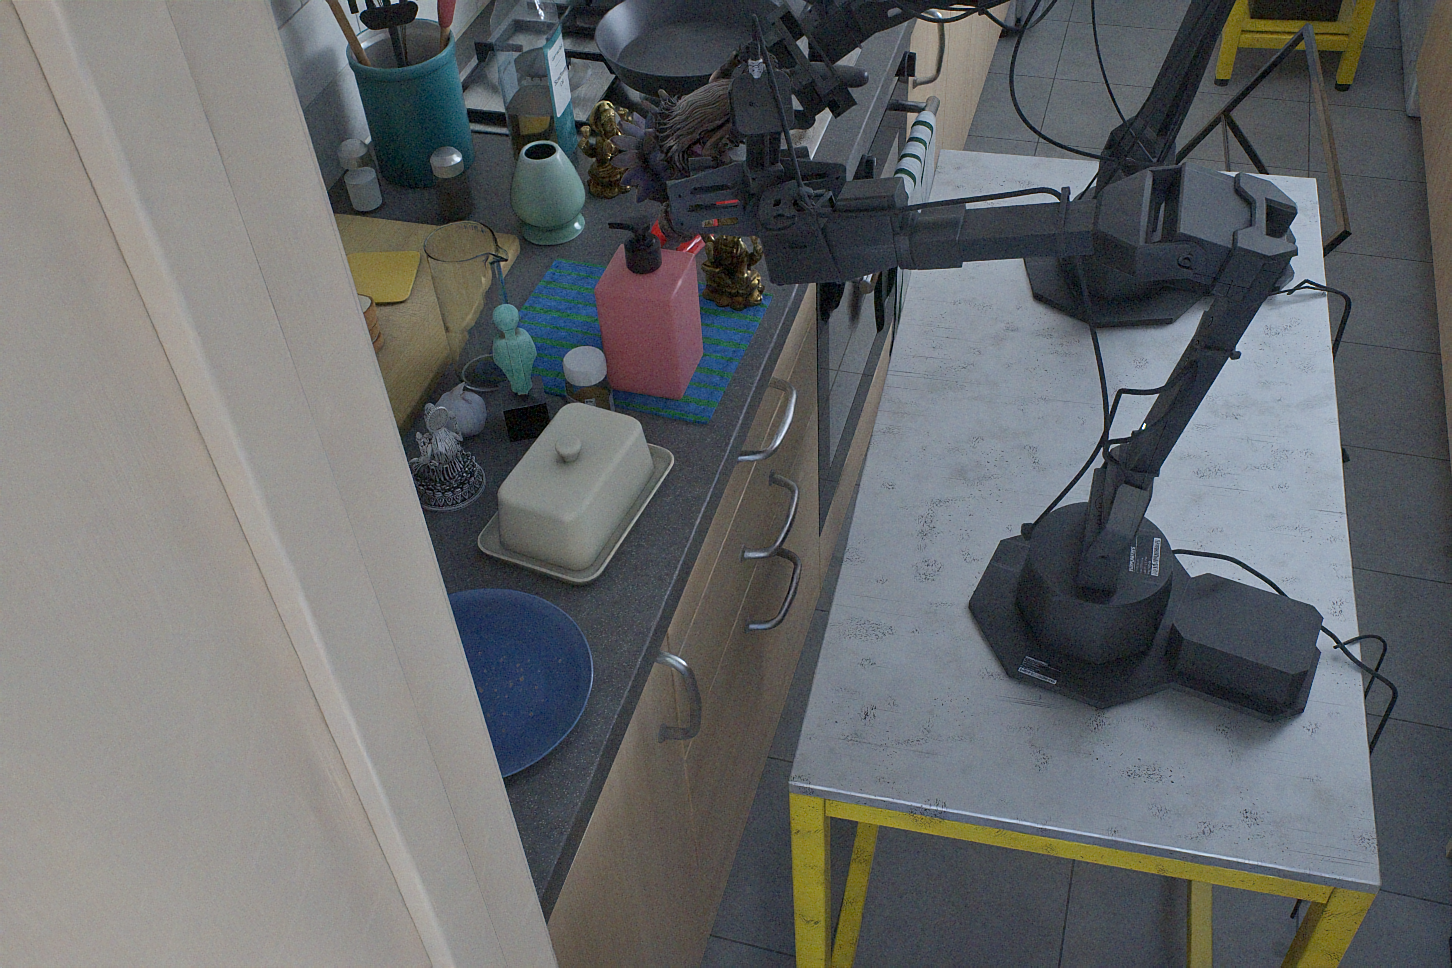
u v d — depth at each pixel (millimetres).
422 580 473
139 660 332
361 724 423
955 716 1226
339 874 450
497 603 1209
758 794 2131
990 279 1659
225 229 319
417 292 1520
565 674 1156
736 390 1406
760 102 1112
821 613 2372
